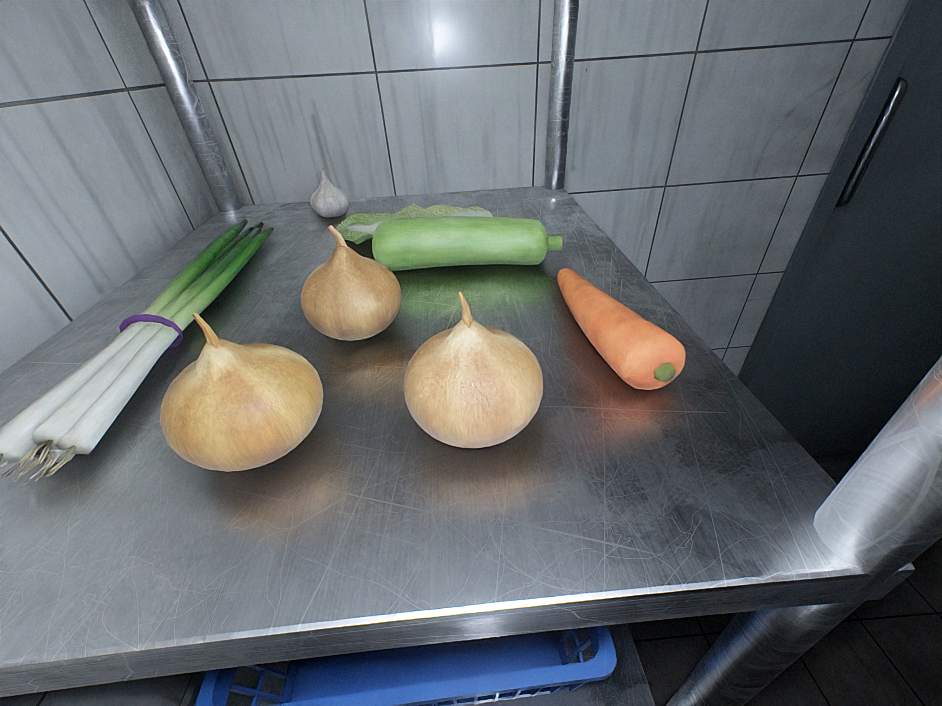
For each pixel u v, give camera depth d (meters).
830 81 0.689
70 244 0.410
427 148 0.699
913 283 1.046
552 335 0.327
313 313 0.306
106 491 0.227
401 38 0.610
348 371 0.302
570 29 0.531
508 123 0.686
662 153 0.734
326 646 0.177
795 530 0.192
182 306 0.350
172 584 0.185
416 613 0.171
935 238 0.975
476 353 0.211
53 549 0.202
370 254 0.475
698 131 0.717
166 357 0.327
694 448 0.232
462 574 0.182
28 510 0.220
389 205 0.622
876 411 1.333
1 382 0.310
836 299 1.057
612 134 0.709
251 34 0.595
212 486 0.226
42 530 0.210
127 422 0.270
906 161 0.862
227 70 0.617
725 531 0.193
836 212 0.916
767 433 0.238
